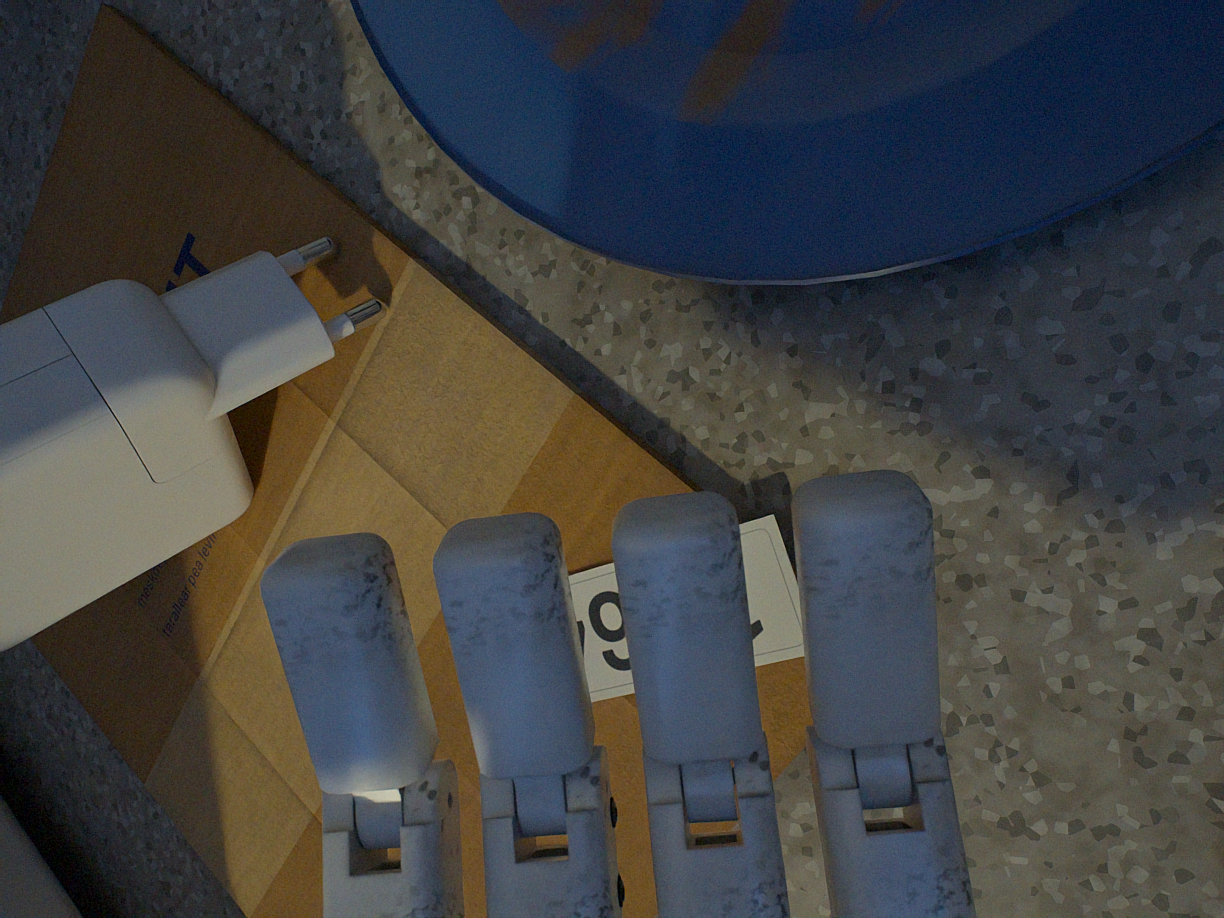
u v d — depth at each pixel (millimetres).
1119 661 140
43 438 151
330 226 199
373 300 190
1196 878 138
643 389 173
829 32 145
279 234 206
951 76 130
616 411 176
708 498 100
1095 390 138
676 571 95
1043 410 141
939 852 99
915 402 150
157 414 162
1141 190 132
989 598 148
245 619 224
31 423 151
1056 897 147
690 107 149
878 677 98
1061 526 142
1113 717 141
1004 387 144
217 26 215
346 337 200
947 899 98
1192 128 114
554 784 108
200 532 207
